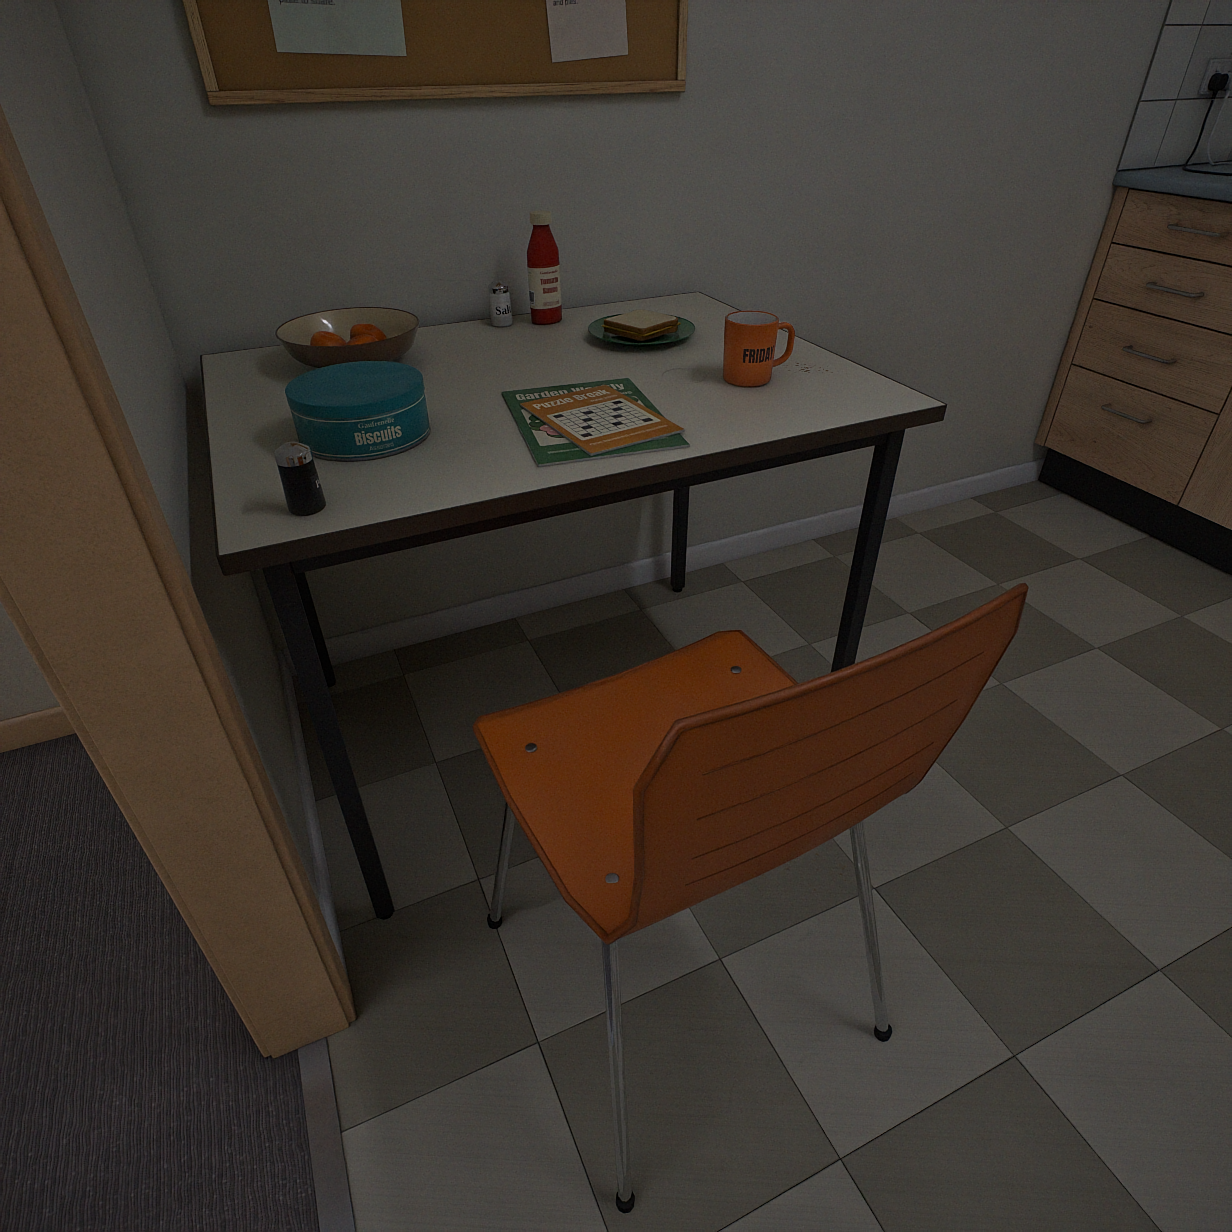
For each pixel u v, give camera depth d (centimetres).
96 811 149.4
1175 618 197.3
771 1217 96.7
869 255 187.9
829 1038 114.2
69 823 147.2
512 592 196.3
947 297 204.8
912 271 195.7
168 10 114.8
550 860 84.3
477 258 151.0
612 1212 97.3
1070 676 179.3
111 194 111.7
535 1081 109.7
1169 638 190.5
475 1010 117.9
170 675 74.5
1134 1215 96.6
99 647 70.2
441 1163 101.7
